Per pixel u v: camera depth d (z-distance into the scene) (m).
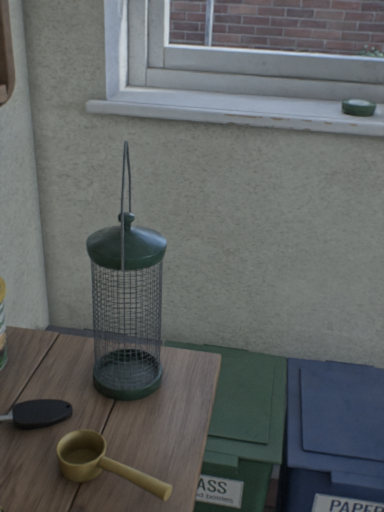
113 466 0.607
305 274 1.389
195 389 0.766
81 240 1.448
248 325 1.484
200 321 1.503
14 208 1.284
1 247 1.244
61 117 1.305
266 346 1.506
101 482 0.623
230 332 1.504
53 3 1.192
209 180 1.317
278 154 1.262
